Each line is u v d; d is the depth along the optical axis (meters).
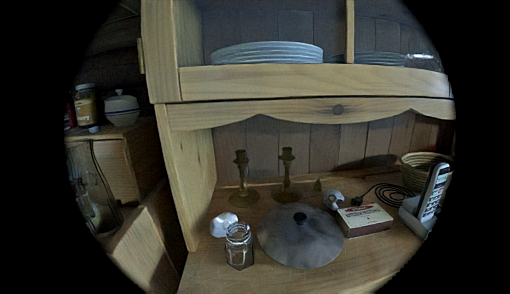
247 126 0.607
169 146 0.282
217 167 0.640
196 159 0.414
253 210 0.485
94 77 0.539
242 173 0.513
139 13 0.475
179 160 0.310
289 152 0.500
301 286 0.273
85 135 0.336
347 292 0.252
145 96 0.580
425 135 0.687
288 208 0.450
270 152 0.642
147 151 0.448
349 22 0.235
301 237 0.353
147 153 0.447
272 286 0.277
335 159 0.674
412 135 0.679
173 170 0.294
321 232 0.363
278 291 0.267
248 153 0.636
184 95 0.244
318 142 0.647
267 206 0.500
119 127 0.407
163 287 0.328
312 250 0.325
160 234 0.380
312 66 0.248
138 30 0.516
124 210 0.384
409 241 0.327
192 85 0.242
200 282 0.283
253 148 0.632
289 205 0.472
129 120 0.431
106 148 0.347
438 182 0.307
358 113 0.296
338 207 0.478
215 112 0.275
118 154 0.353
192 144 0.390
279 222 0.400
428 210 0.326
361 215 0.392
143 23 0.212
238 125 0.604
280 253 0.329
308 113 0.289
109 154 0.351
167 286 0.345
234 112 0.278
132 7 0.423
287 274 0.298
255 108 0.279
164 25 0.216
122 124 0.424
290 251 0.328
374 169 0.684
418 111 0.307
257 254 0.346
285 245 0.340
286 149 0.524
